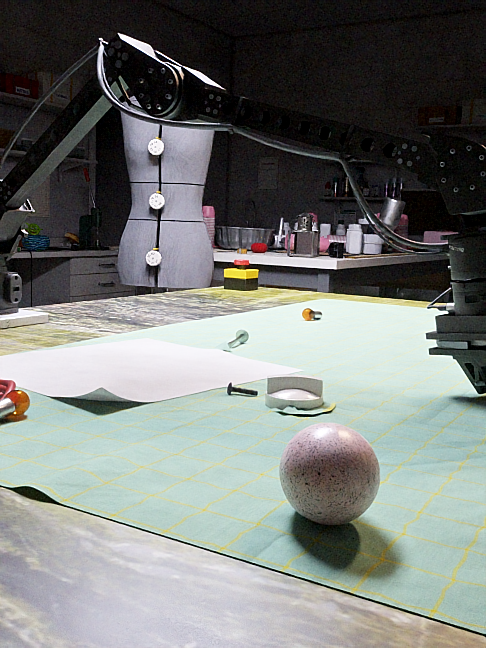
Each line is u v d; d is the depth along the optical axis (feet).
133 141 7.550
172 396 2.378
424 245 2.660
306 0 18.889
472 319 2.421
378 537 1.359
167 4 19.694
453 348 2.499
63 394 2.348
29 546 1.275
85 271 15.519
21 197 3.582
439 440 1.999
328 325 4.226
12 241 3.794
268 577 1.195
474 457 1.861
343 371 2.897
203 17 20.815
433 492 1.602
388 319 4.606
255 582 1.177
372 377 2.806
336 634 1.036
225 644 1.001
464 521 1.448
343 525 1.407
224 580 1.180
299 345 3.487
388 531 1.387
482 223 2.587
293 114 2.732
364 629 1.051
